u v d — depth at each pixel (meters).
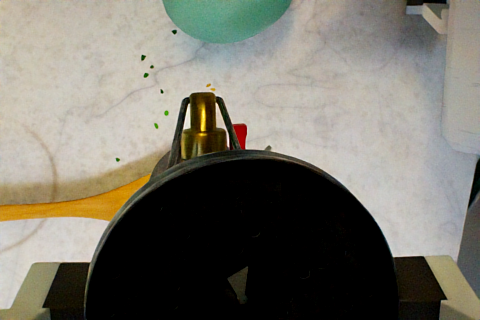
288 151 0.441
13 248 0.396
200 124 0.165
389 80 0.462
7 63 0.404
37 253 0.399
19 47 0.407
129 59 0.421
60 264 0.123
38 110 0.406
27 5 0.410
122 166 0.415
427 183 0.462
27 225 0.399
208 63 0.433
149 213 0.103
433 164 0.464
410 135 0.462
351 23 0.459
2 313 0.109
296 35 0.449
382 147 0.456
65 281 0.118
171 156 0.148
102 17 0.420
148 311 0.106
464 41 0.367
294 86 0.445
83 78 0.414
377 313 0.109
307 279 0.109
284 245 0.110
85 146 0.411
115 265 0.103
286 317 0.110
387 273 0.106
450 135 0.381
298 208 0.106
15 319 0.107
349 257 0.108
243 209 0.106
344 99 0.453
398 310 0.105
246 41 0.440
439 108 0.469
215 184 0.104
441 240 0.461
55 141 0.407
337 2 0.457
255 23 0.395
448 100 0.380
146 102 0.422
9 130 0.401
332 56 0.453
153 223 0.103
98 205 0.395
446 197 0.464
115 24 0.421
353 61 0.457
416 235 0.457
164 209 0.103
